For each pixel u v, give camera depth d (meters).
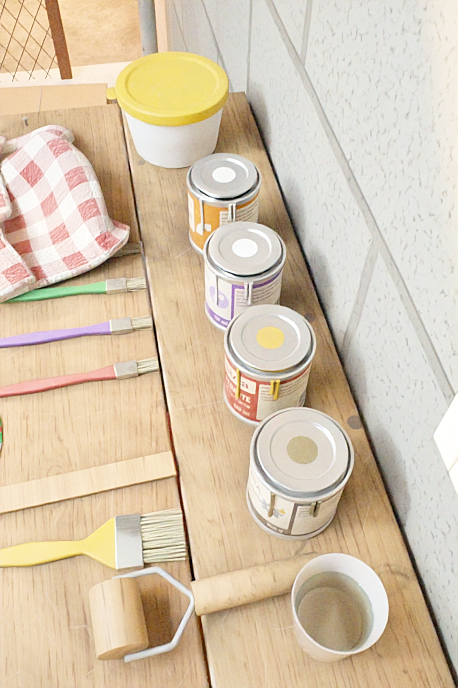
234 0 0.774
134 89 0.640
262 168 0.681
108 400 0.512
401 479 0.452
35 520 0.454
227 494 0.467
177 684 0.394
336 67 0.461
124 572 0.433
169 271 0.594
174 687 0.393
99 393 0.516
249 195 0.550
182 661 0.402
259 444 0.407
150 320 0.551
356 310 0.495
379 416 0.478
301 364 0.453
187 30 1.246
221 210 0.553
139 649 0.395
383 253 0.424
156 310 0.566
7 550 0.436
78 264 0.579
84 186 0.600
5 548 0.437
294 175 0.618
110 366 0.524
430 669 0.400
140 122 0.634
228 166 0.569
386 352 0.445
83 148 0.697
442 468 0.382
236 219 0.564
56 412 0.505
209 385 0.521
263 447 0.406
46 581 0.429
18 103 1.403
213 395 0.516
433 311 0.364
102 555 0.434
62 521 0.453
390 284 0.420
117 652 0.386
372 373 0.480
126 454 0.484
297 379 0.455
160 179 0.669
